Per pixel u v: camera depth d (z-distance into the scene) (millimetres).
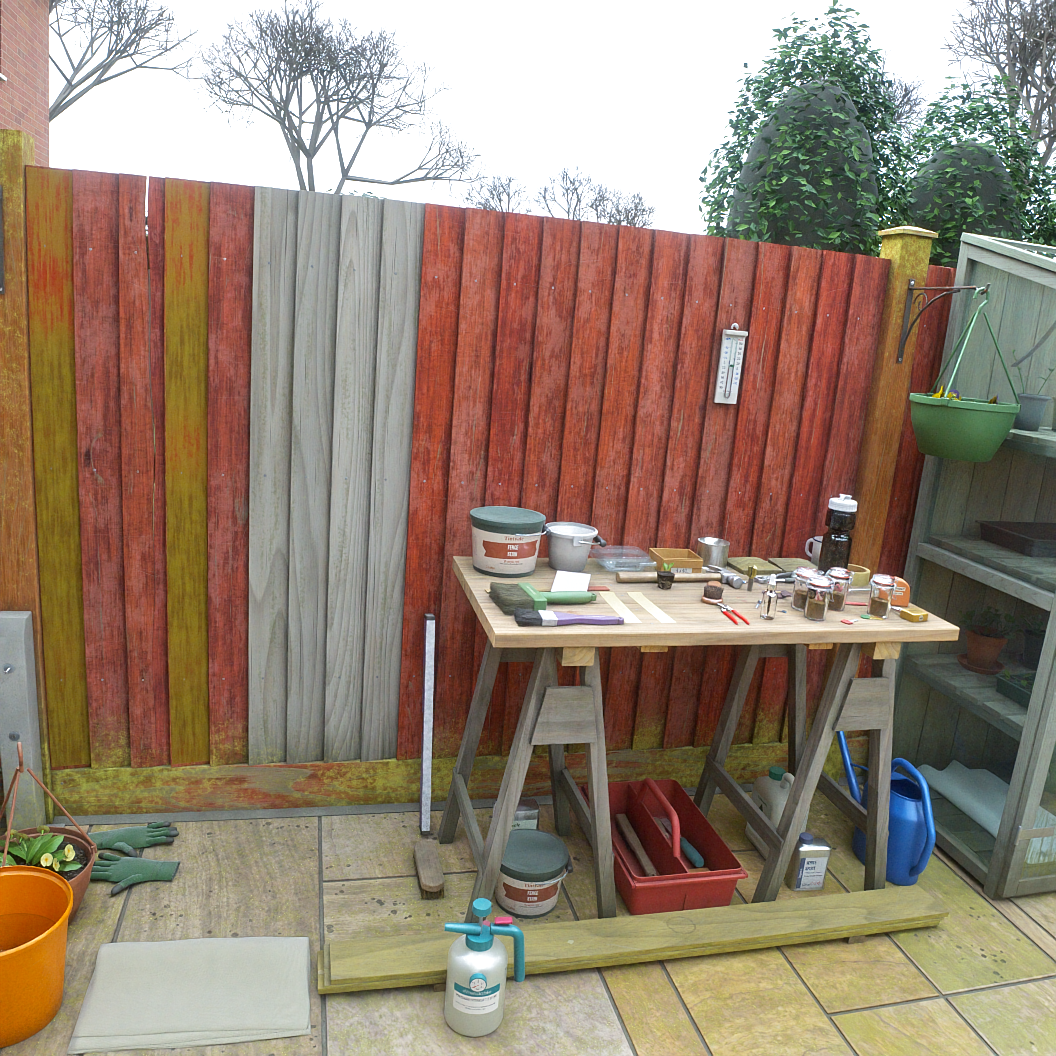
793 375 2451
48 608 2126
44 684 2165
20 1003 1533
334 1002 1743
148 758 2280
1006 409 2109
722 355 2363
